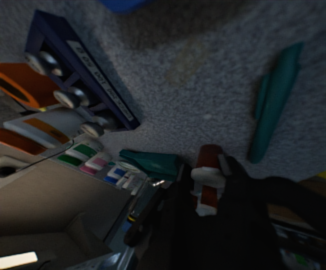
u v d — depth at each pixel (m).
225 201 0.052
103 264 0.673
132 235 0.074
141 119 0.133
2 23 0.088
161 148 0.182
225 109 0.086
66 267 0.250
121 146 0.240
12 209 0.284
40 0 0.067
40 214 0.334
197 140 0.131
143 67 0.080
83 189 0.449
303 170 0.113
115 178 0.342
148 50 0.070
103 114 0.115
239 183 0.061
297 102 0.066
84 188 0.452
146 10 0.055
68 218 0.405
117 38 0.070
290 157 0.104
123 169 0.366
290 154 0.101
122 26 0.064
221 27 0.052
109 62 0.085
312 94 0.061
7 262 0.189
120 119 0.120
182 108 0.099
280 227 2.945
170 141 0.153
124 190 0.682
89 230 0.467
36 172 0.320
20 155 0.290
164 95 0.094
